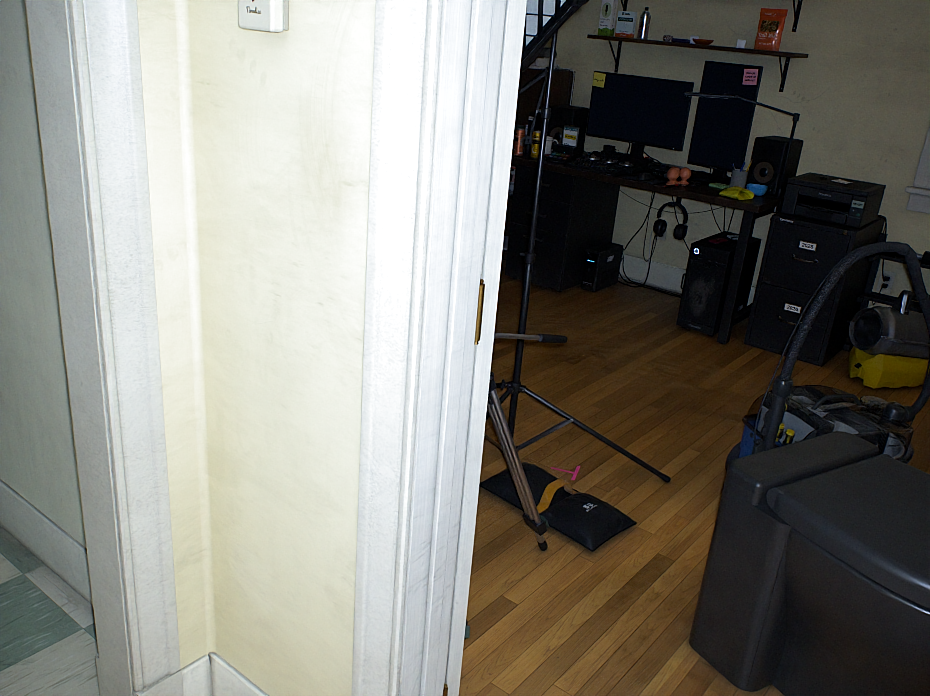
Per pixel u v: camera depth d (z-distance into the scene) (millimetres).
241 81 1265
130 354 1403
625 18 4707
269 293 1354
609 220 5057
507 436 2184
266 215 1308
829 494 1855
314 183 1219
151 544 1558
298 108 1201
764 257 4122
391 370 1197
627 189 5119
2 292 2013
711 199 4063
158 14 1280
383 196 1118
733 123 4332
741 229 4053
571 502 2627
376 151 1100
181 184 1399
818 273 3979
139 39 1269
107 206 1294
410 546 1291
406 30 1026
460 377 1240
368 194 1157
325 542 1431
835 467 2014
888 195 4220
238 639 1710
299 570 1503
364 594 1368
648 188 4256
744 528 1929
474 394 1311
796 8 4266
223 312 1449
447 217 1120
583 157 4694
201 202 1408
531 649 2085
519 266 4965
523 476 2273
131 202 1322
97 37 1205
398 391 1200
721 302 4286
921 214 4148
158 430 1487
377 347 1201
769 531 1866
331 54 1133
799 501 1817
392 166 1096
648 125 4645
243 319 1417
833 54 4215
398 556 1295
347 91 1132
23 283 1927
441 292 1159
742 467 1940
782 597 1907
